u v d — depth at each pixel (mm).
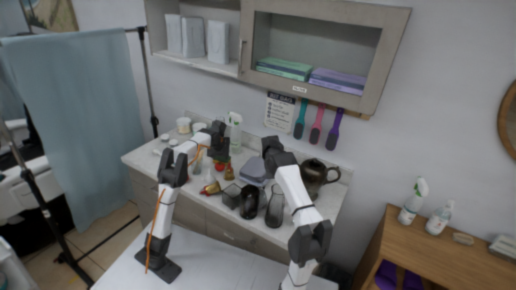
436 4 910
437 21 928
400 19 771
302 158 1474
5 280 1241
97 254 1879
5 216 1461
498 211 1093
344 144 1323
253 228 1120
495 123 969
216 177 1377
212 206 1207
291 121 1423
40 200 1352
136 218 2025
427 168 1165
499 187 1053
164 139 1656
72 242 1945
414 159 1177
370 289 1193
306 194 684
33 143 1988
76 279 1714
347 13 836
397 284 1224
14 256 1180
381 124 1185
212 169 1432
